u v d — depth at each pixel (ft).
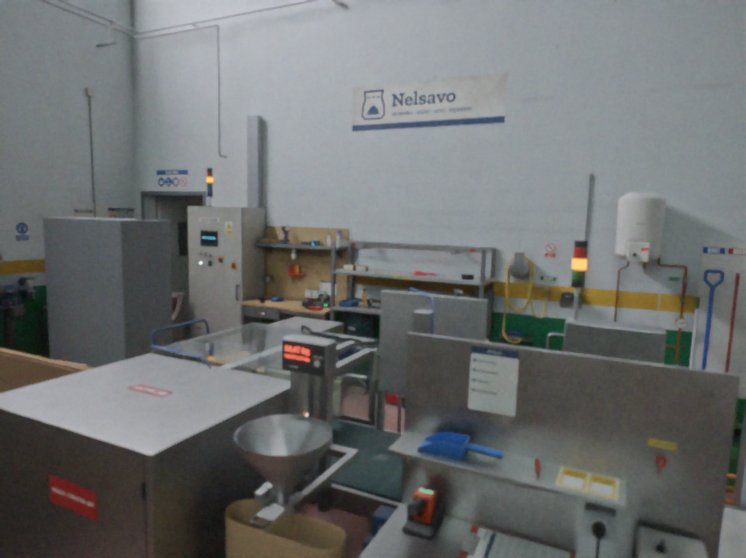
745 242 13.118
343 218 18.171
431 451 5.250
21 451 5.804
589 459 4.975
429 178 16.634
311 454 4.802
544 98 14.873
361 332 17.017
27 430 5.710
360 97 17.409
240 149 19.855
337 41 17.586
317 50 17.958
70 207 19.947
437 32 16.047
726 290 13.366
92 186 20.688
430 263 16.910
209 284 19.327
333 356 6.168
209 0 19.794
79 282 12.847
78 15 18.631
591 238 14.696
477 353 5.360
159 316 13.221
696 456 4.572
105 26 20.673
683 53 13.296
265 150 19.346
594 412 4.912
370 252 17.837
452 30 15.837
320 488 5.427
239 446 4.848
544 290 15.382
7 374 9.447
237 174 20.039
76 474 5.394
